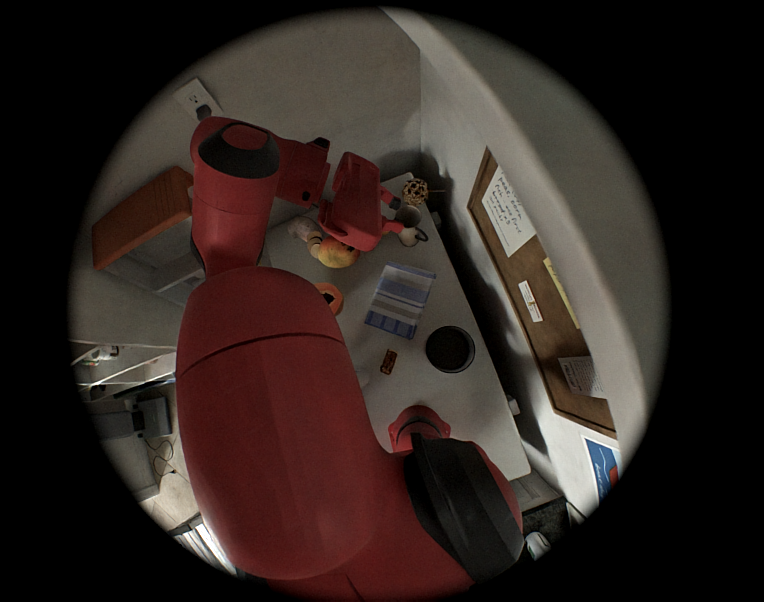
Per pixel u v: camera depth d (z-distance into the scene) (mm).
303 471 103
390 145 877
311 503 98
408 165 1008
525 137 81
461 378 790
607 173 74
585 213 74
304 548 91
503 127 87
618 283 69
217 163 248
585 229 73
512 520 135
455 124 586
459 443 177
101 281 765
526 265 510
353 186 406
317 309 163
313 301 165
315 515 96
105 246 675
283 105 621
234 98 556
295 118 669
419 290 835
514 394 886
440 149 749
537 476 839
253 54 471
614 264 70
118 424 1560
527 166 84
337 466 110
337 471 109
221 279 153
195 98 501
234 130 272
